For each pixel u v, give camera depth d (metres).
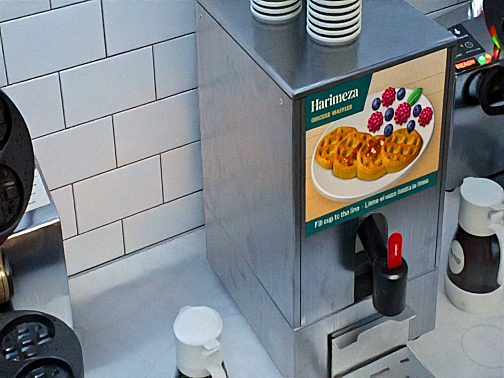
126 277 1.512
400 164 1.215
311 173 1.148
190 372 1.172
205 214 1.472
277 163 1.173
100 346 1.393
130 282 1.502
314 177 1.153
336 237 1.209
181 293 1.477
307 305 1.229
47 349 1.154
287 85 1.104
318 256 1.206
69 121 1.415
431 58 1.173
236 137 1.284
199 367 1.168
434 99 1.201
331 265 1.223
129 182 1.505
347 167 1.173
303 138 1.122
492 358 1.349
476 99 1.588
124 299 1.471
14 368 1.132
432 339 1.381
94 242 1.516
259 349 1.376
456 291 1.417
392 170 1.212
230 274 1.421
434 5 1.677
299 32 1.209
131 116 1.463
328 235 1.201
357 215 1.212
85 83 1.404
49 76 1.373
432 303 1.348
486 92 1.592
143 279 1.507
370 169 1.193
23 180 1.191
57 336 1.171
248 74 1.201
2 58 1.329
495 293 1.407
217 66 1.296
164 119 1.493
